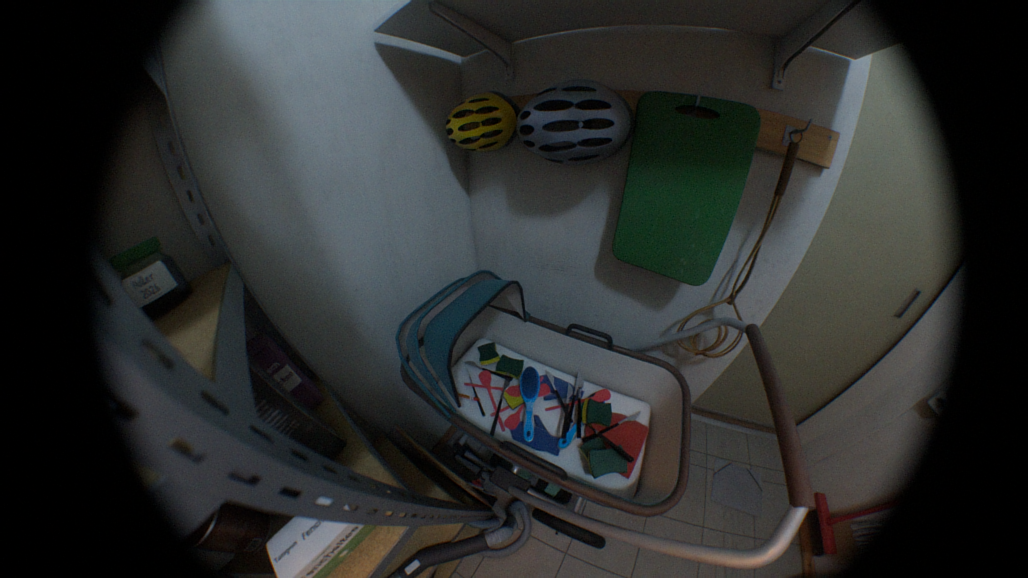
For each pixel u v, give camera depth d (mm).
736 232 405
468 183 735
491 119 555
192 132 114
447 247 732
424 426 804
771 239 361
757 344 309
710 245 379
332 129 316
